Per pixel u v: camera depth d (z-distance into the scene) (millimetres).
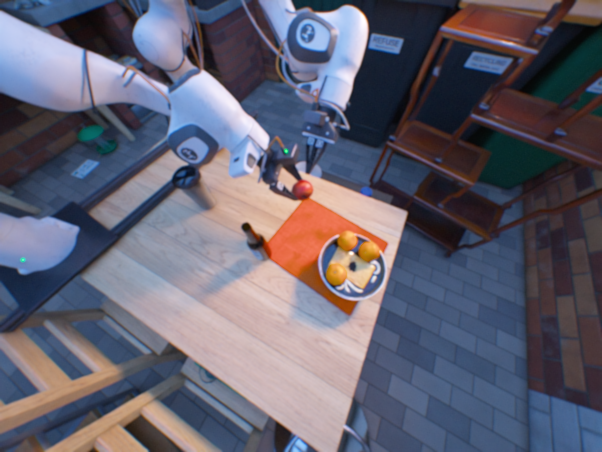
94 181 1749
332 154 1859
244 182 799
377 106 1539
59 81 290
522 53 552
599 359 830
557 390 911
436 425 964
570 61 947
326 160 1823
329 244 593
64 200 1655
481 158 965
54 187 1724
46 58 274
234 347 528
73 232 650
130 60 1834
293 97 2316
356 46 403
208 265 636
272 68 2363
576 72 956
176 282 612
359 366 503
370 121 1673
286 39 406
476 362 1080
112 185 768
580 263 1035
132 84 374
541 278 1187
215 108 333
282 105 2244
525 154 1348
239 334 542
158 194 739
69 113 1873
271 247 658
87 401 1030
